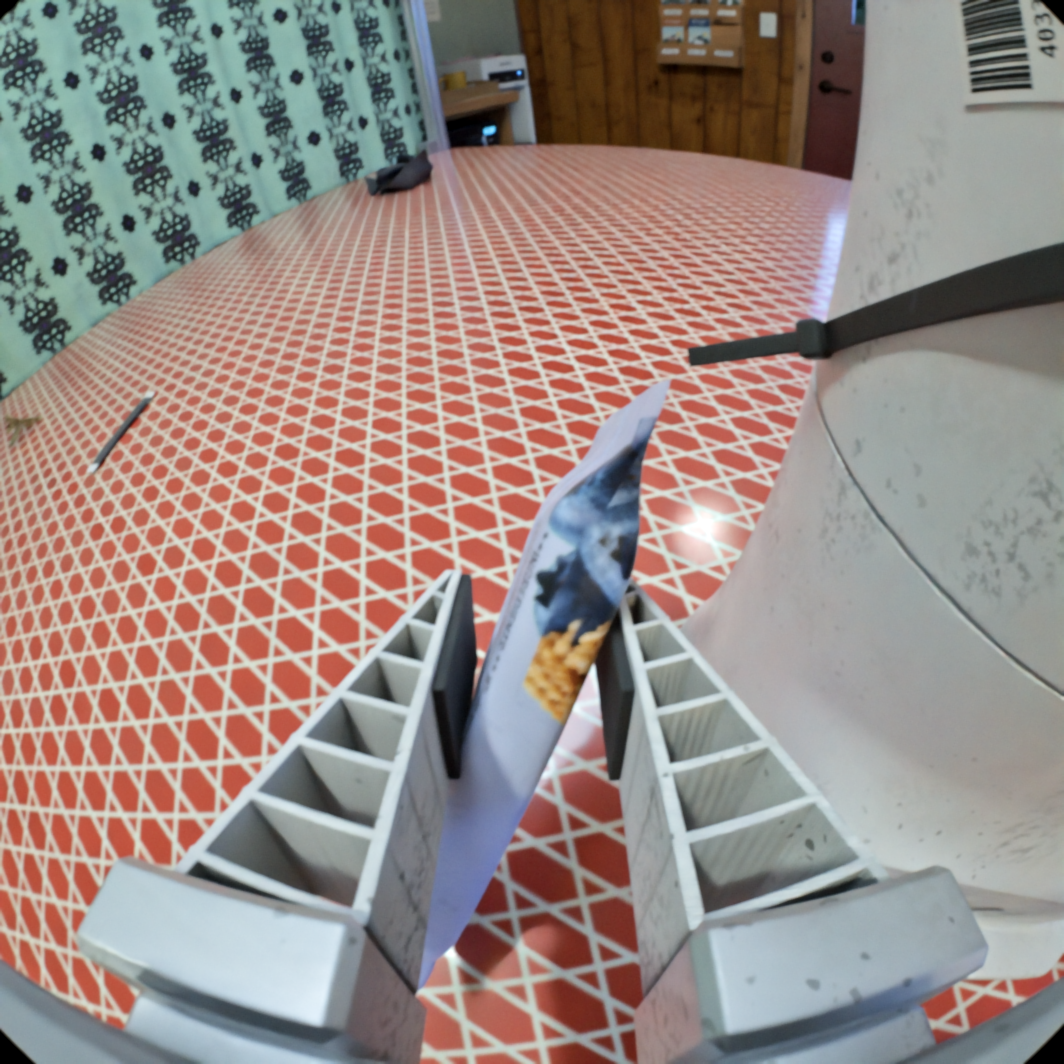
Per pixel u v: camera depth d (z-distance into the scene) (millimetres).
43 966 108
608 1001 118
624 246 481
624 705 68
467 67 1502
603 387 317
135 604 245
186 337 499
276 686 206
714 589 214
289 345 423
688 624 191
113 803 168
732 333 348
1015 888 61
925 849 68
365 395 345
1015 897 64
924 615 55
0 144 371
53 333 619
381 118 981
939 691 56
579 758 175
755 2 1311
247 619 231
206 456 328
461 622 84
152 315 603
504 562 237
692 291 399
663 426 287
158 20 464
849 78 1360
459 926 83
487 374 342
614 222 539
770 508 105
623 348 346
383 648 74
